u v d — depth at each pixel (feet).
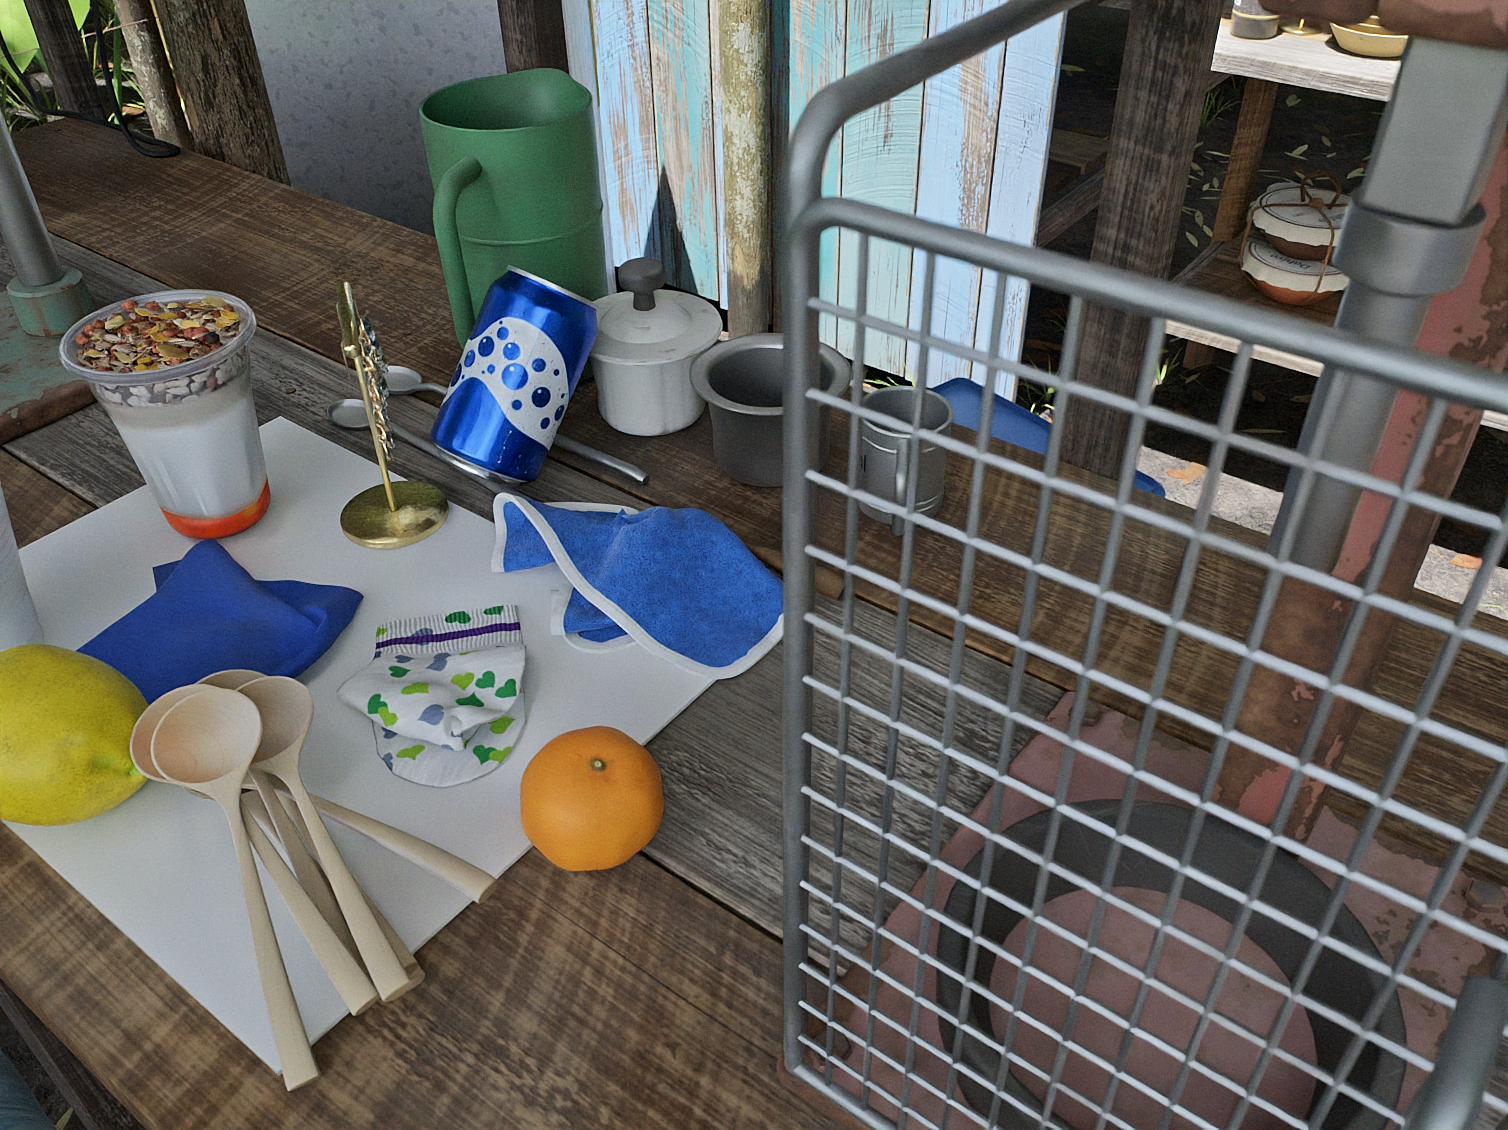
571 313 2.251
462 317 2.414
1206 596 2.123
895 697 0.926
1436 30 0.696
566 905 1.643
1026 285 6.979
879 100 0.805
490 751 1.833
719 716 1.913
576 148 2.415
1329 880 1.603
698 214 8.220
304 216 3.461
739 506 2.347
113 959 1.587
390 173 6.278
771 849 1.711
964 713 1.911
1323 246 6.514
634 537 2.071
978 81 6.527
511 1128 1.406
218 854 1.701
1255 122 7.217
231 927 1.608
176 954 1.577
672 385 2.453
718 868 1.687
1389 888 0.739
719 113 7.682
